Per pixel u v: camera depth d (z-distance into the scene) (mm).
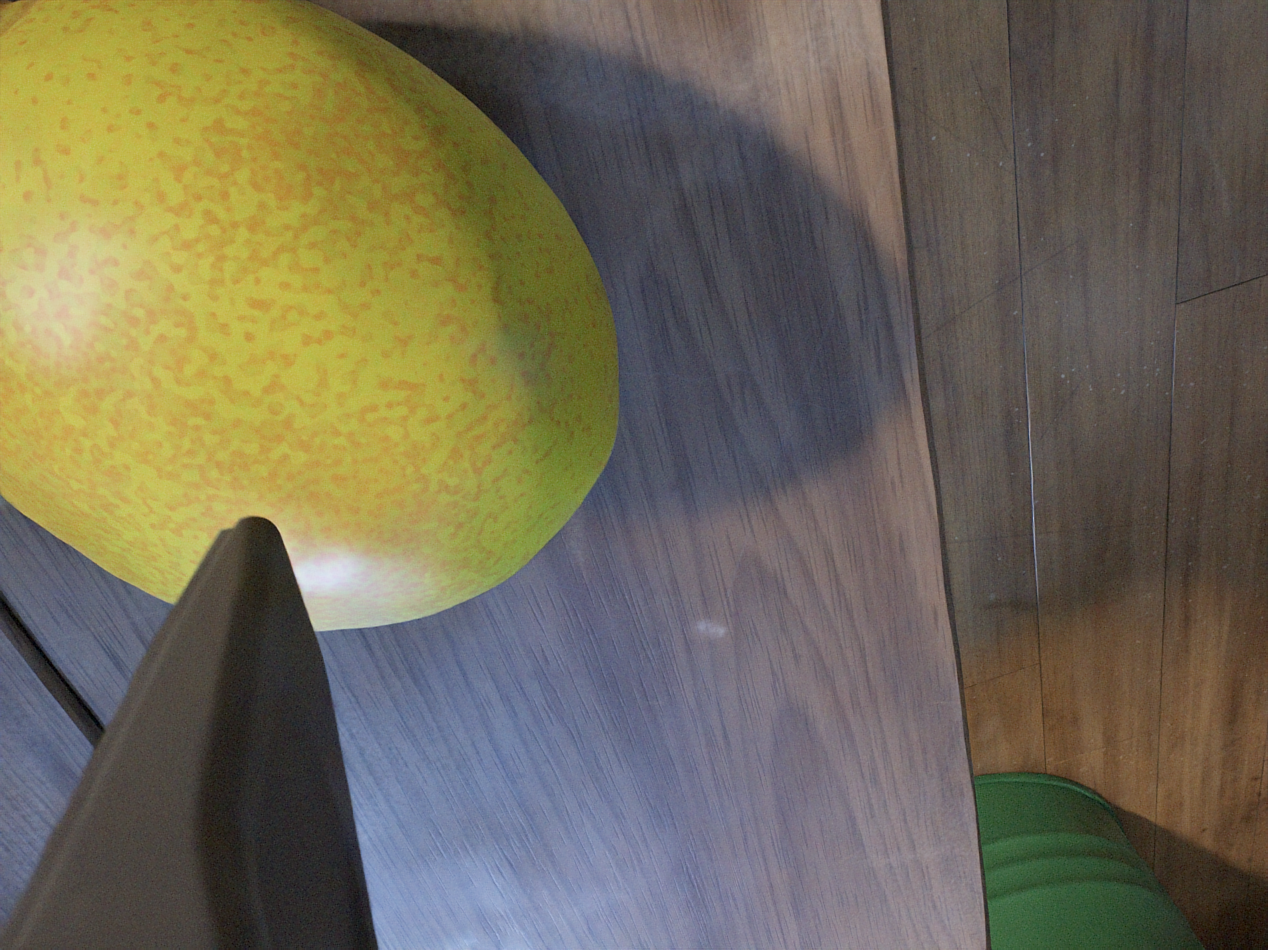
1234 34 1040
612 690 234
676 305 189
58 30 108
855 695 250
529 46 162
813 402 205
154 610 201
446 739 232
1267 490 1370
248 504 112
